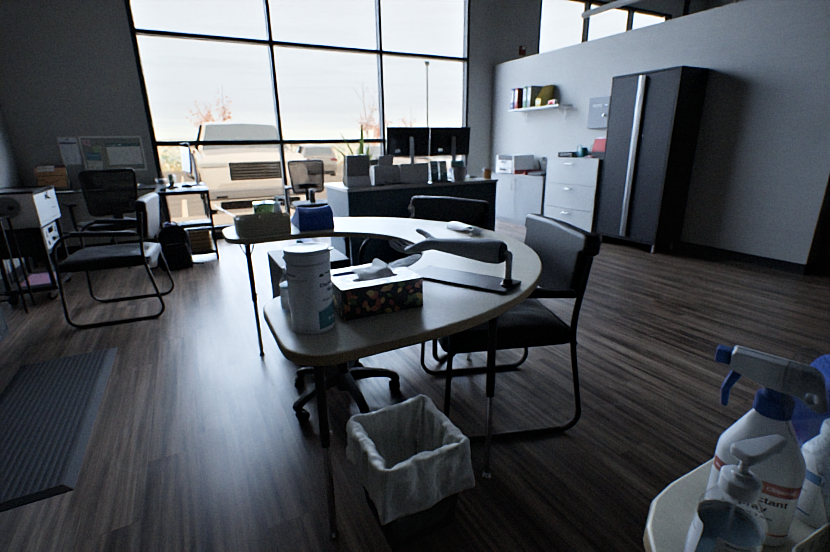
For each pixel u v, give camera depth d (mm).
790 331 2692
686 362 2340
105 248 3161
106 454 1711
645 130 4389
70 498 1499
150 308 3259
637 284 3613
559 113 5887
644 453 1667
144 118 4957
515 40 7003
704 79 4180
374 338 995
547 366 2323
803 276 3747
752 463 391
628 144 4578
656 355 2421
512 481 1540
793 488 446
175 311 3191
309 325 1011
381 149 6472
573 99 5647
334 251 2607
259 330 2453
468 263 1598
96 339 2745
